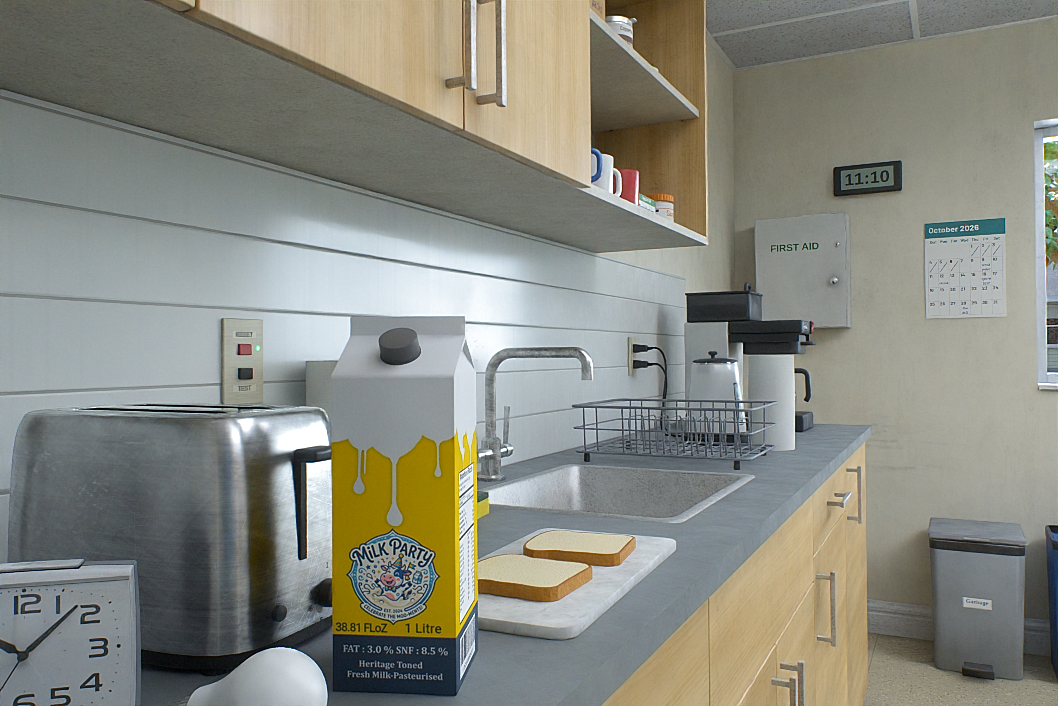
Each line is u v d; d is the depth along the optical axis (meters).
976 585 2.909
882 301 3.374
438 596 0.570
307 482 0.673
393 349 0.579
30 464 0.673
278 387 1.170
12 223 0.842
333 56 0.797
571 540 0.936
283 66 0.779
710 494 1.604
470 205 1.506
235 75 0.803
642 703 0.761
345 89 0.848
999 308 3.179
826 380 3.472
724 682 1.028
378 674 0.574
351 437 0.578
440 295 1.542
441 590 0.570
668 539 0.995
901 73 3.346
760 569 1.224
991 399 3.194
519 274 1.824
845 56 3.444
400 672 0.572
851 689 2.238
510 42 1.118
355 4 0.827
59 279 0.886
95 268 0.923
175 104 0.893
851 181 3.398
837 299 3.311
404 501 0.573
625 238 1.949
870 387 3.393
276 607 0.631
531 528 1.118
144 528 0.619
